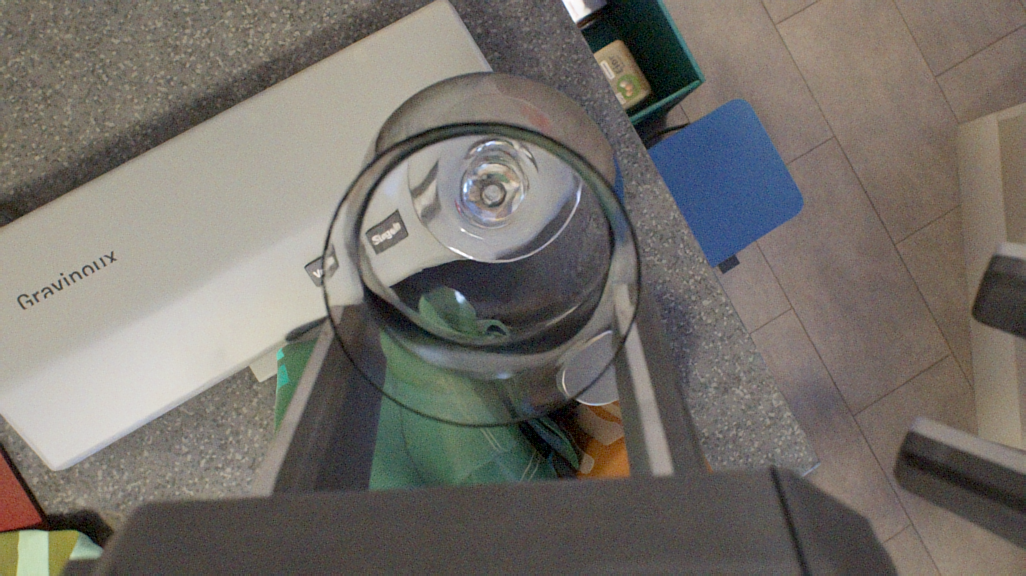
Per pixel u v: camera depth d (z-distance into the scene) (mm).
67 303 376
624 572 74
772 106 1464
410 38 406
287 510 85
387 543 80
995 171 1410
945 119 1509
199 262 383
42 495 443
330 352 129
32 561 428
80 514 445
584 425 432
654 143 1433
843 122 1482
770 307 1457
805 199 1470
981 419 1494
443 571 76
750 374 498
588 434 412
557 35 486
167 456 452
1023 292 118
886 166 1492
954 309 1505
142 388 387
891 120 1495
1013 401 1406
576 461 389
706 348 495
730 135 1151
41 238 381
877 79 1492
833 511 83
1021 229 1357
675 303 493
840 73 1483
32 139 445
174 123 455
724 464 495
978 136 1448
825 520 79
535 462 379
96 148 450
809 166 1472
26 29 446
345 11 469
